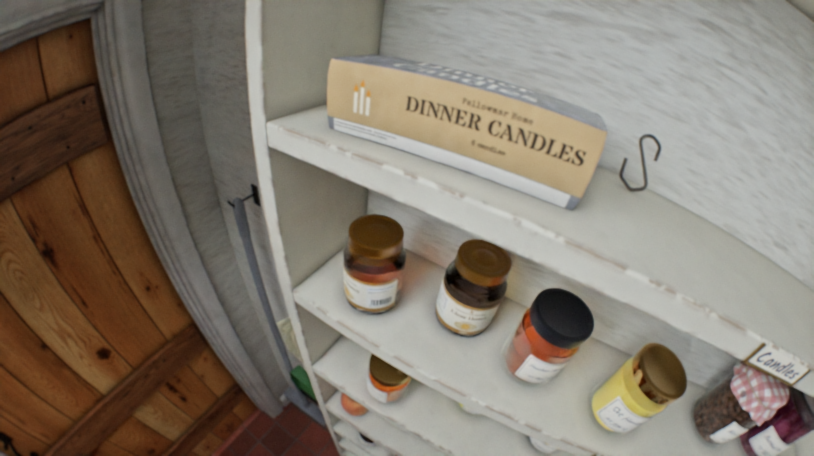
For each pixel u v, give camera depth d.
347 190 0.397
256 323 1.108
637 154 0.246
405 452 0.581
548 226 0.167
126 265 0.623
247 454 1.272
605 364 0.337
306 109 0.272
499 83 0.200
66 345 0.458
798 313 0.131
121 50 0.353
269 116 0.237
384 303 0.348
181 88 0.526
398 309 0.374
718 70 0.165
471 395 0.295
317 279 0.392
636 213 0.202
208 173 0.694
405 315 0.369
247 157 0.575
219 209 0.773
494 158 0.189
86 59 0.343
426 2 0.270
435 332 0.355
